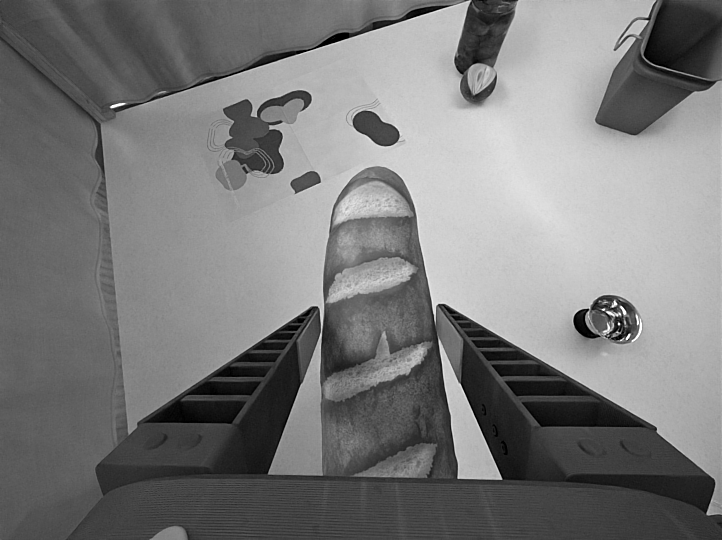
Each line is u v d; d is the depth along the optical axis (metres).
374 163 0.591
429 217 0.547
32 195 0.462
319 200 0.573
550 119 0.596
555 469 0.058
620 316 0.439
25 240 0.439
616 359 0.455
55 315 0.434
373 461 0.132
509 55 0.654
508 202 0.546
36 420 0.368
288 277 0.529
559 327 0.474
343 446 0.141
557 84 0.621
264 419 0.087
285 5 0.612
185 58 0.639
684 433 0.420
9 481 0.323
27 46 0.514
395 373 0.144
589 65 0.631
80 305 0.487
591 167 0.557
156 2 0.542
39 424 0.370
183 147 0.634
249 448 0.077
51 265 0.469
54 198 0.501
